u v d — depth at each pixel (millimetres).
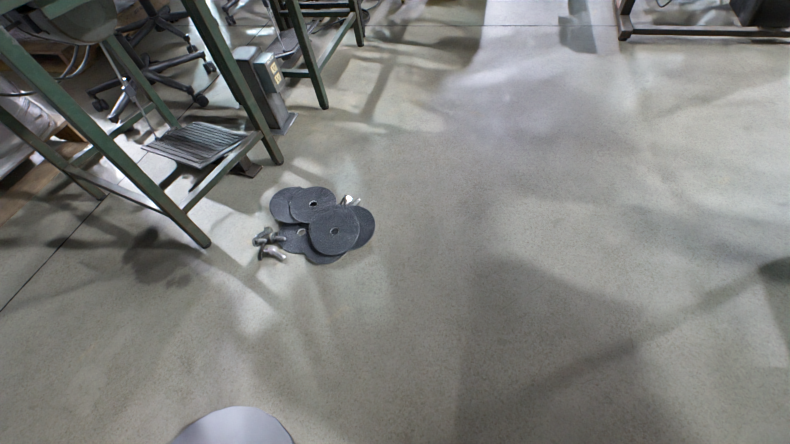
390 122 1356
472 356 810
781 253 872
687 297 834
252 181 1245
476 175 1142
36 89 642
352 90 1516
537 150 1178
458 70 1516
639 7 1661
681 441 674
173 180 1296
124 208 1236
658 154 1108
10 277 1107
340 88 1536
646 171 1073
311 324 900
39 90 639
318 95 1400
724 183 1015
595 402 728
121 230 1174
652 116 1213
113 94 1732
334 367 830
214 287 1000
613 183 1060
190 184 1273
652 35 1508
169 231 1147
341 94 1508
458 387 774
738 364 740
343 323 892
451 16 1821
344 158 1263
